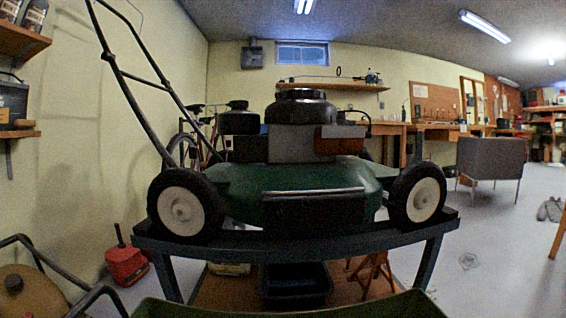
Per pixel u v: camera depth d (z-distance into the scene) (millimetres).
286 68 2791
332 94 2830
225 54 2747
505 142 1210
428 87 2872
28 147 353
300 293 609
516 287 328
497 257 619
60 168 535
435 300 557
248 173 505
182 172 405
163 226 403
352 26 2285
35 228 325
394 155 2884
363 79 2662
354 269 728
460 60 2687
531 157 2552
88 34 635
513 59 1850
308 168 480
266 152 570
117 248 716
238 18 2126
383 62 2845
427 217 434
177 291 435
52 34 400
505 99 2990
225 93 2769
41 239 340
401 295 281
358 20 2114
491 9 1084
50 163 475
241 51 2638
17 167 287
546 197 883
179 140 1268
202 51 2499
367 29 2316
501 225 910
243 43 2752
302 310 523
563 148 1546
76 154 648
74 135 637
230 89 2770
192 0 1634
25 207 298
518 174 1102
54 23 390
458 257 799
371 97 2855
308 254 391
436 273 741
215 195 414
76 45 572
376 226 494
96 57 739
